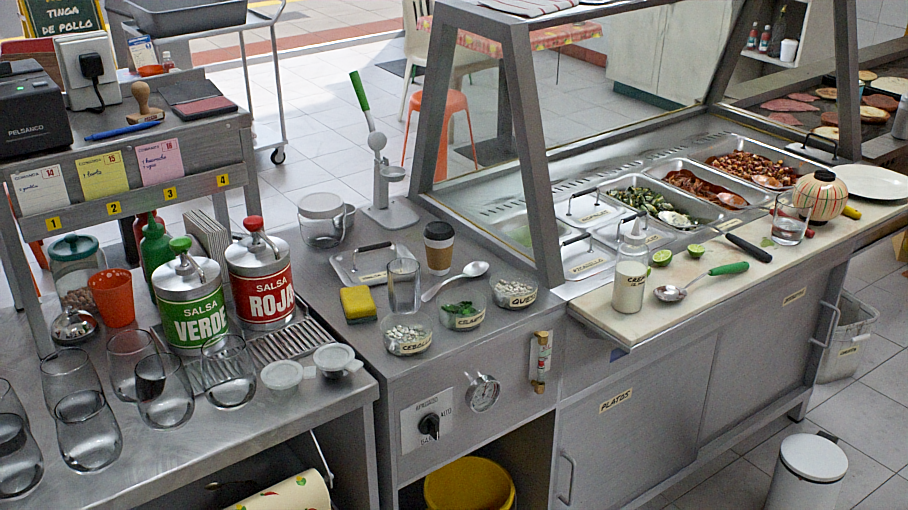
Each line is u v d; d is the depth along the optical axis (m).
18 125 1.314
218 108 1.512
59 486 1.225
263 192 4.247
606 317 1.615
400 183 4.344
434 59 1.793
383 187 1.979
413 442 1.567
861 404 2.795
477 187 2.136
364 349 1.523
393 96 5.555
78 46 1.472
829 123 2.563
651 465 2.221
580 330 1.745
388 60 6.281
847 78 2.212
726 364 2.291
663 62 5.130
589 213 2.008
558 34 4.093
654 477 2.261
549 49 6.543
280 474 1.858
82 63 1.467
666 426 2.179
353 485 1.644
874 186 2.127
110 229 3.894
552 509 2.002
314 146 4.787
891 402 2.804
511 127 4.602
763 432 2.674
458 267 1.782
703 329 2.062
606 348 1.834
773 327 2.372
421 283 1.725
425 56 4.873
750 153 2.417
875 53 3.166
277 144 4.445
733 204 2.060
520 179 2.179
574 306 1.658
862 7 4.431
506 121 4.561
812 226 1.947
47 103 1.326
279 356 1.491
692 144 2.391
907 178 2.134
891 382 2.898
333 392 1.415
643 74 5.289
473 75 5.958
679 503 2.410
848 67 2.201
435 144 1.951
